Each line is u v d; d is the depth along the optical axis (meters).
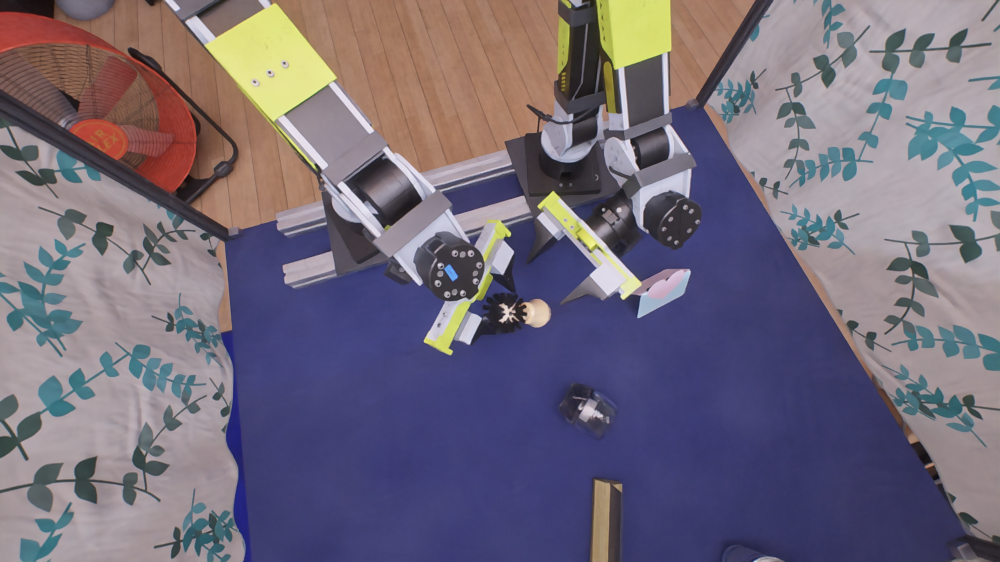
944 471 0.611
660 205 0.457
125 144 1.425
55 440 0.411
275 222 0.790
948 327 0.543
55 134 0.475
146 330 0.558
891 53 0.514
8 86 1.181
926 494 0.611
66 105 1.328
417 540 0.604
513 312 0.547
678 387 0.670
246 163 1.825
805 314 0.707
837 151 0.617
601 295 0.516
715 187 0.796
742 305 0.715
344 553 0.600
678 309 0.715
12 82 1.120
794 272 0.733
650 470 0.629
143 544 0.470
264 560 0.600
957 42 0.453
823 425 0.646
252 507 0.623
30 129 0.461
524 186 0.752
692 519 0.606
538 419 0.658
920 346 0.584
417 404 0.669
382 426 0.659
